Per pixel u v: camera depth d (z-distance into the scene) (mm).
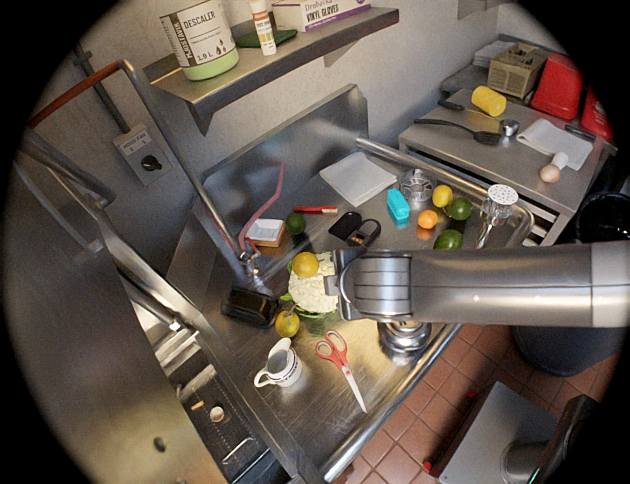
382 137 1389
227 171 857
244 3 655
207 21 462
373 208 973
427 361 614
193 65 513
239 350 747
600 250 199
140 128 621
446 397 1341
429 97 1490
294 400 649
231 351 749
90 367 181
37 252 213
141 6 508
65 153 567
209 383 892
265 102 863
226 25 501
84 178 392
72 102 524
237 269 915
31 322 149
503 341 1442
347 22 637
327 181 1095
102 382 181
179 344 787
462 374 1391
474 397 1265
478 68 1485
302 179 1101
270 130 922
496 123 1037
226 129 824
